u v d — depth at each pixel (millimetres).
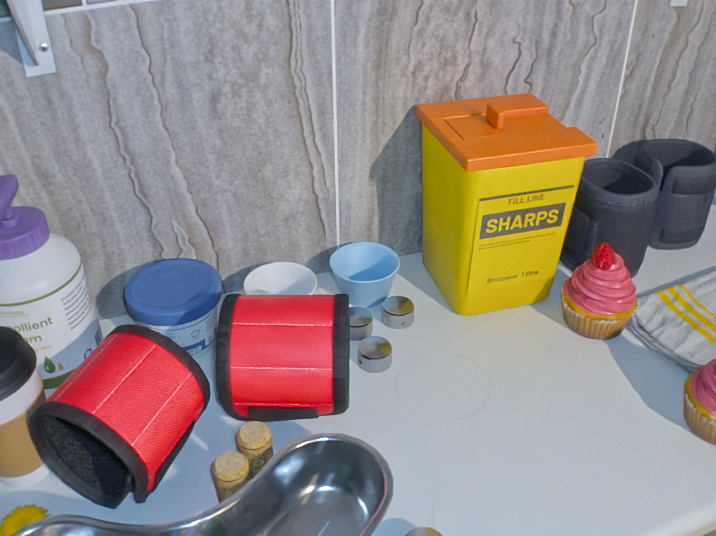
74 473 451
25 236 459
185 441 469
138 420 416
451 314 614
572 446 488
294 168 595
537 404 522
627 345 576
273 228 622
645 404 519
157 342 456
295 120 571
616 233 613
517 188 537
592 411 515
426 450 488
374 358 545
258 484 416
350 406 524
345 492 456
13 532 417
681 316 600
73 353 507
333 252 659
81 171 531
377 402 527
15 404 412
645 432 496
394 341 585
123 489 421
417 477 468
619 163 653
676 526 431
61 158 520
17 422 419
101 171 537
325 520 440
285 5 515
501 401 526
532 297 616
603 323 565
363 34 549
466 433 500
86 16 470
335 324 470
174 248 598
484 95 620
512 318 608
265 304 485
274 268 618
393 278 617
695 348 564
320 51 545
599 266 561
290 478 443
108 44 486
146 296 540
